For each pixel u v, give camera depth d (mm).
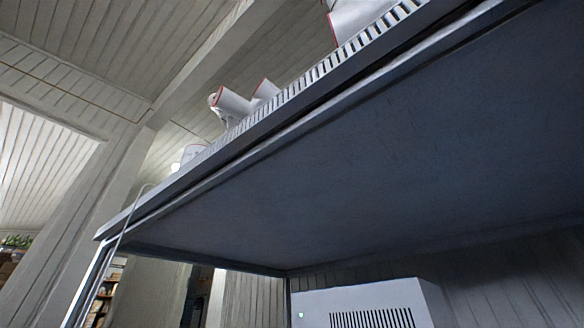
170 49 2141
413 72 312
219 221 845
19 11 1715
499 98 410
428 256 1317
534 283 1013
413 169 596
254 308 1967
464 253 1223
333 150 518
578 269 953
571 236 1010
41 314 1230
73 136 2975
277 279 1957
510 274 1073
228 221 848
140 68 2266
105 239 913
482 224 980
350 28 424
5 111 2475
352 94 333
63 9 1739
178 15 1895
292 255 1312
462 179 650
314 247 1187
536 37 321
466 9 273
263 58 1899
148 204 647
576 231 1003
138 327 3115
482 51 336
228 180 521
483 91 396
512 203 804
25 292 1378
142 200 668
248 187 644
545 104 426
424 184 666
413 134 482
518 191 727
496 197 758
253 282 2113
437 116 441
